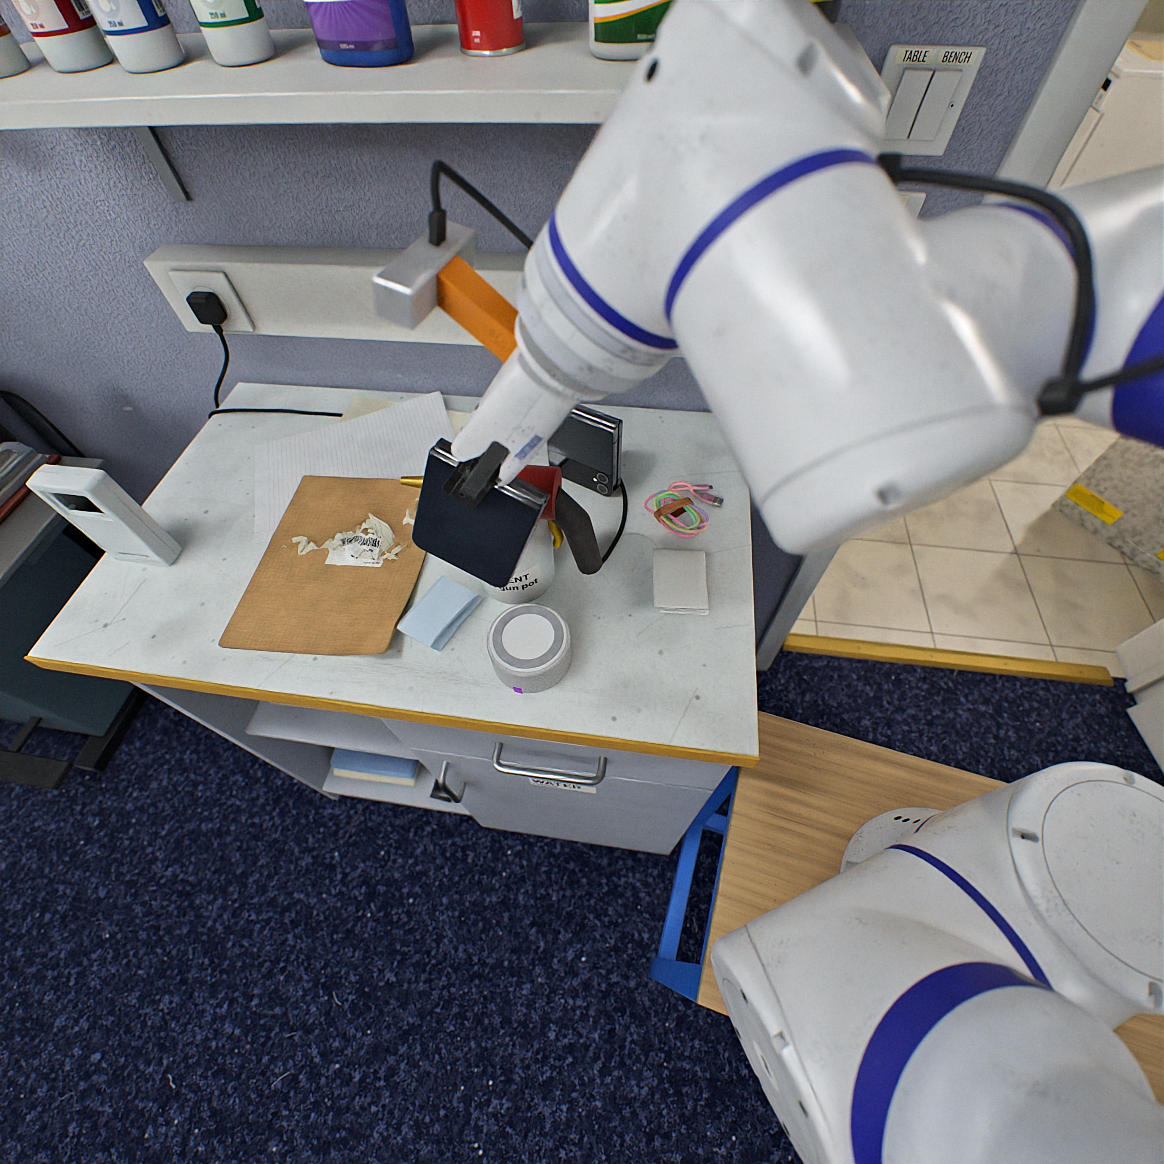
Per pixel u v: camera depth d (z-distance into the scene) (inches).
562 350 11.77
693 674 23.76
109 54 19.43
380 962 46.12
